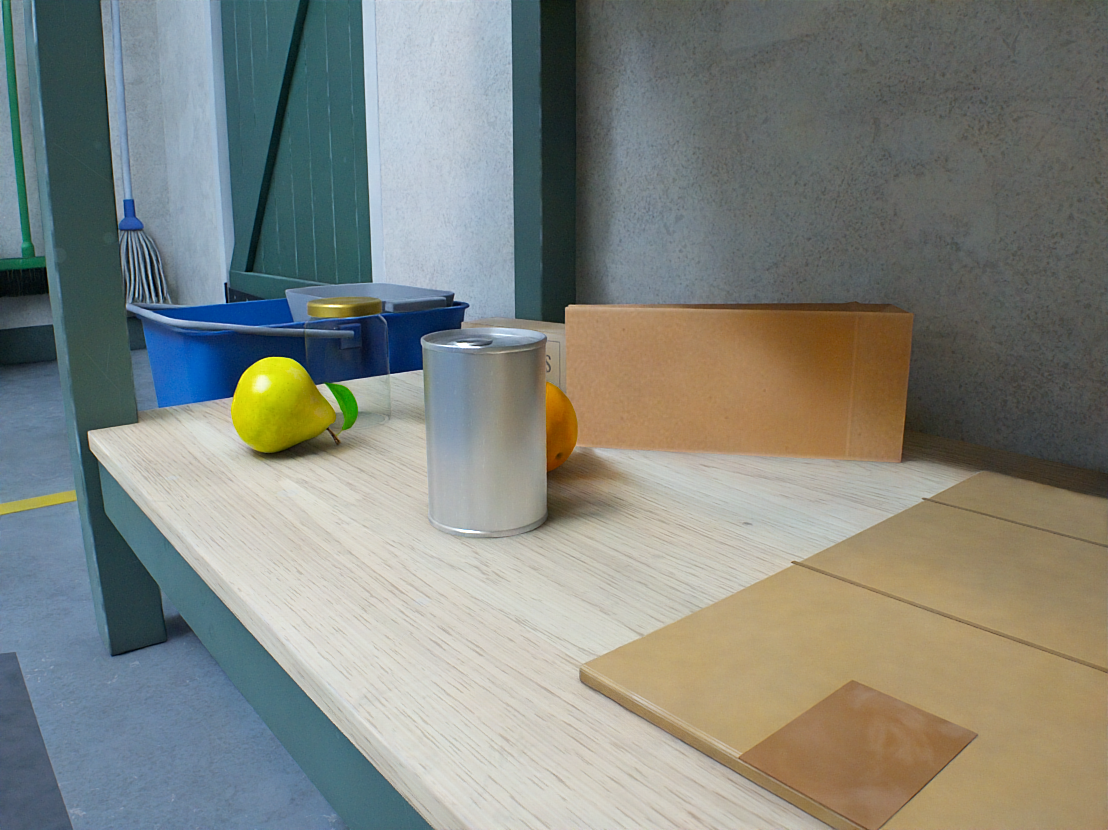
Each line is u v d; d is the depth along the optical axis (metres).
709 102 0.863
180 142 2.307
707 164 0.878
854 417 0.615
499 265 1.196
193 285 2.385
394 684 0.337
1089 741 0.275
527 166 0.988
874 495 0.548
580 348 0.647
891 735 0.284
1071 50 0.588
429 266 1.346
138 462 0.632
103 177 0.694
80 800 0.574
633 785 0.276
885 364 0.601
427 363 0.482
